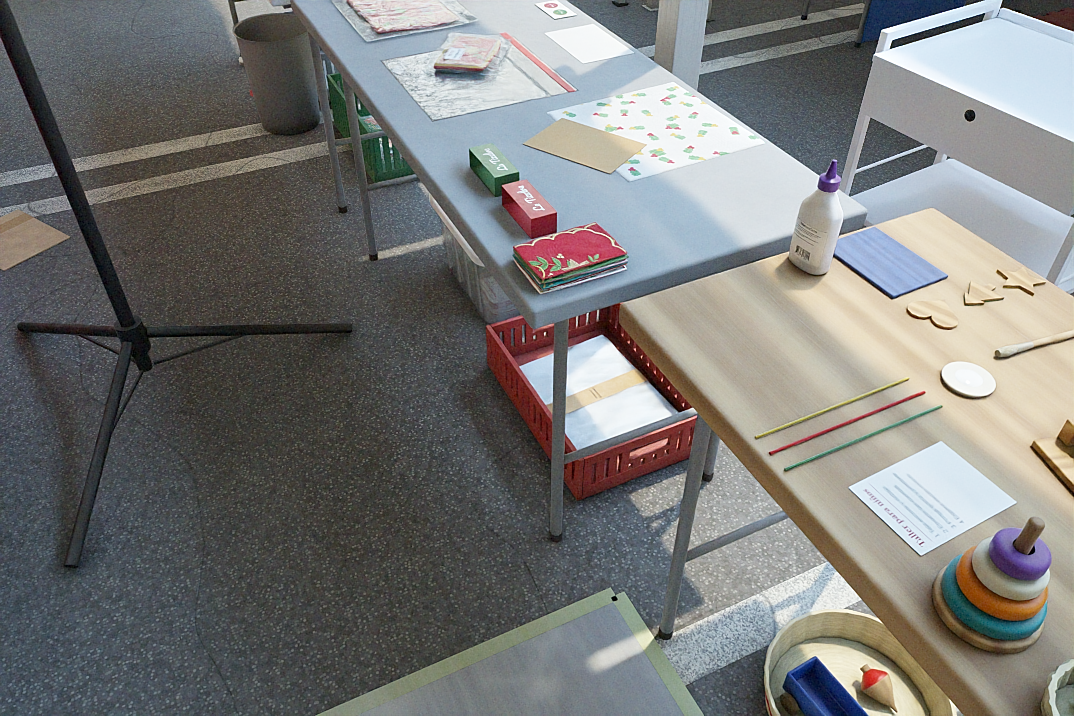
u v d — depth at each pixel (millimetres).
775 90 3510
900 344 1168
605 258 1270
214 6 4208
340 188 2751
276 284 2517
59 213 2802
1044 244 1961
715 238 1361
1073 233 1647
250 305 2443
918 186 2154
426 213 2809
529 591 1742
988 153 1712
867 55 3774
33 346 2308
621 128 1641
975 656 826
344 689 1586
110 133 3218
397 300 2461
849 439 1036
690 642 1657
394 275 2552
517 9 2112
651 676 1602
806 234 1258
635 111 1695
